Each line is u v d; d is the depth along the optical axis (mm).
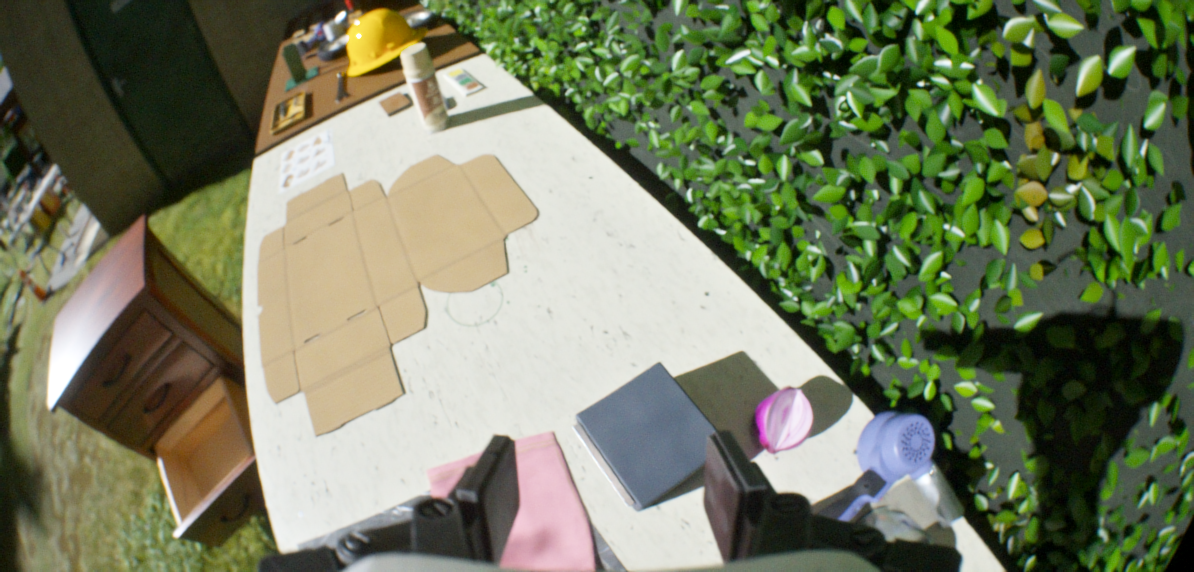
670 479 339
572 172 755
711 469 112
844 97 375
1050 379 212
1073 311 183
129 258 705
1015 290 241
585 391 482
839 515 293
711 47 520
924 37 248
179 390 789
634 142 817
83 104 1315
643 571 54
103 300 603
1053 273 204
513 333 544
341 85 1140
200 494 770
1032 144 184
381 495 394
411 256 645
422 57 762
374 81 1135
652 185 841
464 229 676
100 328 541
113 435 568
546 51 895
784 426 387
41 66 869
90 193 1632
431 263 632
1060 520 145
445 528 74
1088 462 139
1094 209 140
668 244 626
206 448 891
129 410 628
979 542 238
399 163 825
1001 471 275
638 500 328
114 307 587
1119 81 94
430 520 76
